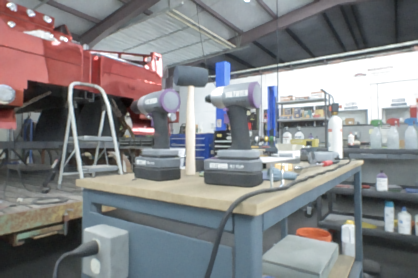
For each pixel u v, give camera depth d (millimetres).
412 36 11609
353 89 9126
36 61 2215
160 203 553
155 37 9214
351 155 4104
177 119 3549
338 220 2714
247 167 583
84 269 609
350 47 13678
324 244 1622
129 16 7782
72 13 7934
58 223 1812
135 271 583
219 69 6349
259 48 12371
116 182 657
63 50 2397
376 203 4168
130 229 596
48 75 2290
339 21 10828
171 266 525
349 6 9785
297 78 10219
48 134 4714
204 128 12619
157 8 8438
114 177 758
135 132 3123
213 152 5535
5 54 2040
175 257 519
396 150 2230
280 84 10593
